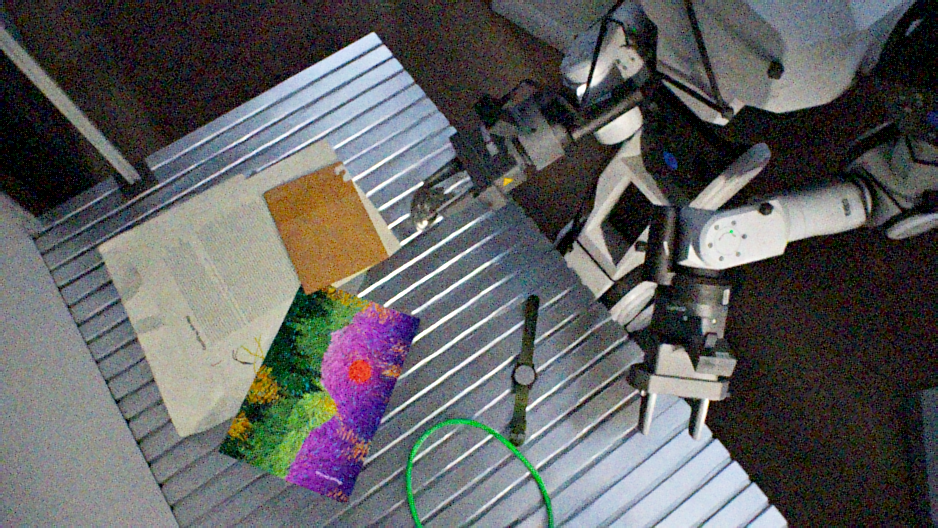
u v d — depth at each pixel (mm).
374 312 1069
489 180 850
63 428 807
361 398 1015
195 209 1144
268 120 1214
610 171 1072
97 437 880
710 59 705
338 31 2275
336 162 1171
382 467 977
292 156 1183
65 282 1097
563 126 828
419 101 1236
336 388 1022
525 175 873
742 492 958
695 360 736
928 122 595
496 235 1132
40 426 758
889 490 1685
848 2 562
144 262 1107
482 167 857
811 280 1905
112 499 811
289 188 1153
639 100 798
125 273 1100
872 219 833
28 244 1091
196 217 1138
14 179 1786
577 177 2044
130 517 826
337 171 1163
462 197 872
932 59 574
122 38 2275
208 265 1103
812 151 2069
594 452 981
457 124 2124
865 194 800
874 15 568
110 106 2167
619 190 1102
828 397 1776
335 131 1217
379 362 1037
